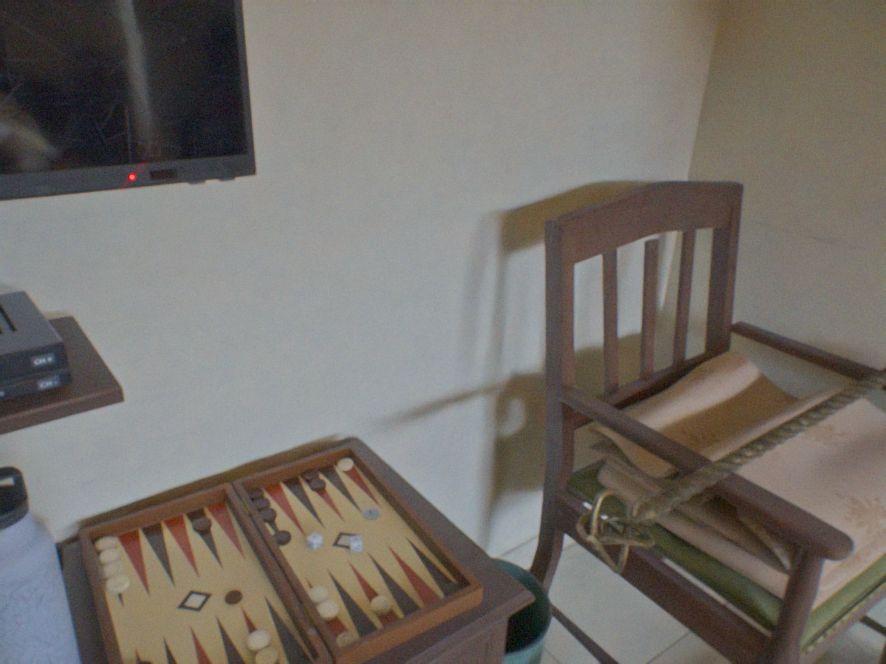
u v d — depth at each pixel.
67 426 0.901
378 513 0.994
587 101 1.247
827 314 1.340
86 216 0.824
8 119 0.565
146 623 0.816
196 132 0.652
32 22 0.553
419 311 1.188
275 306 1.016
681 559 1.068
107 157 0.616
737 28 1.356
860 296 1.287
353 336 1.122
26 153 0.580
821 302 1.344
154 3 0.596
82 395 0.646
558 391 1.151
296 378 1.085
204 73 0.638
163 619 0.821
